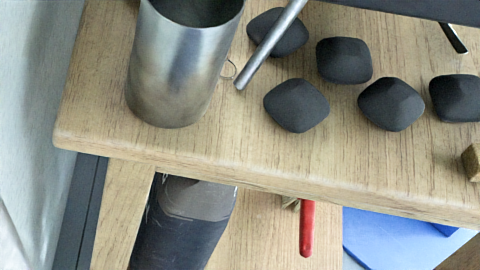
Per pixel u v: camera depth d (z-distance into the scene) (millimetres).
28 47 566
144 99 527
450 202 529
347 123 559
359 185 532
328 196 548
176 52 470
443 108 548
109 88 564
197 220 850
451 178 539
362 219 1402
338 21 612
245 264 1107
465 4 456
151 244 937
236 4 481
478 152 529
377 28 611
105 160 1455
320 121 539
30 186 758
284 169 535
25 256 191
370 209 648
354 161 542
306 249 1047
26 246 837
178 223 865
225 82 573
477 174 528
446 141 556
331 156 543
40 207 893
